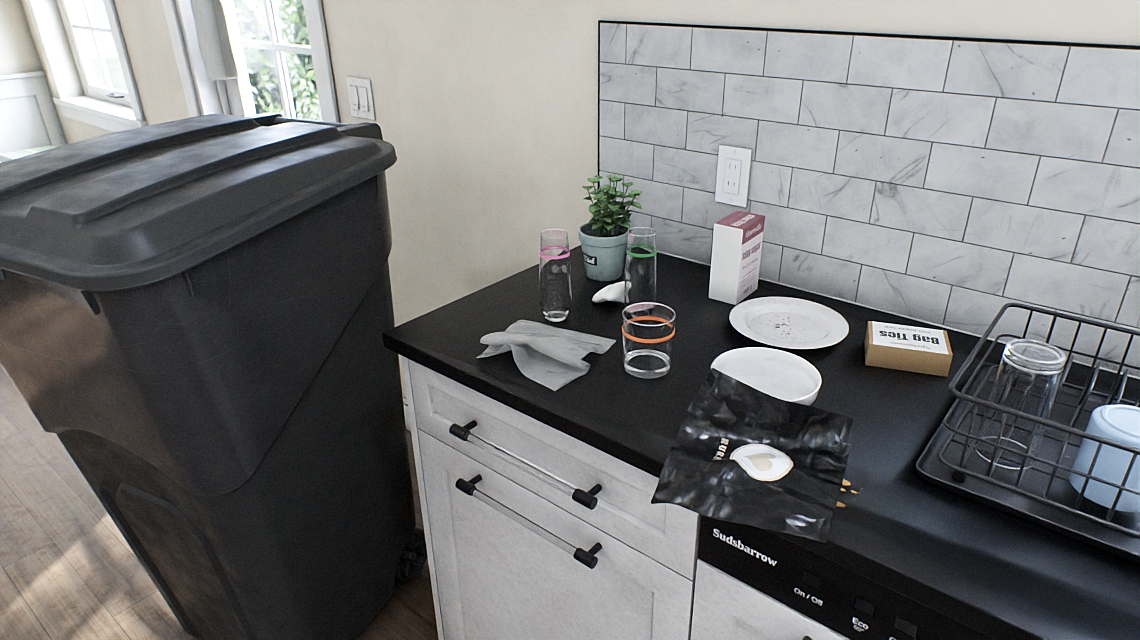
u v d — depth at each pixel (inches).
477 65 70.20
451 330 50.58
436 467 53.89
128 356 43.81
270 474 54.05
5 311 48.26
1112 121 40.31
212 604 63.26
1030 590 29.31
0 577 78.62
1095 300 43.81
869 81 47.68
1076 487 33.10
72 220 41.78
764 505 33.89
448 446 51.76
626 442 38.61
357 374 60.60
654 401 42.16
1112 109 40.13
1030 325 46.58
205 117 62.08
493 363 46.36
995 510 33.56
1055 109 41.79
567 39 62.35
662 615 42.89
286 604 59.78
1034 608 28.51
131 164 51.38
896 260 50.62
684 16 54.73
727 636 39.89
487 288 56.99
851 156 50.11
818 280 54.89
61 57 144.32
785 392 41.75
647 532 41.09
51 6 140.88
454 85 73.19
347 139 57.57
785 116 52.11
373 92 81.96
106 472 57.59
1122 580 29.73
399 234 88.33
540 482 46.04
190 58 106.59
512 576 52.88
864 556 31.17
